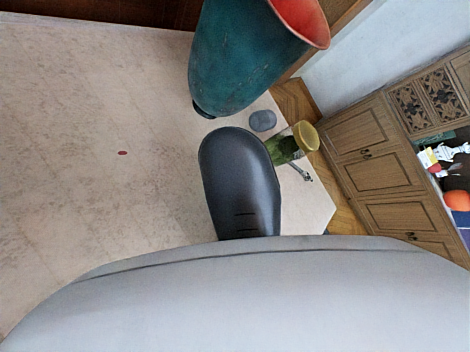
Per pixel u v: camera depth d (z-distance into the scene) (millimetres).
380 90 1155
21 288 180
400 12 1198
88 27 296
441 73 1000
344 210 1648
